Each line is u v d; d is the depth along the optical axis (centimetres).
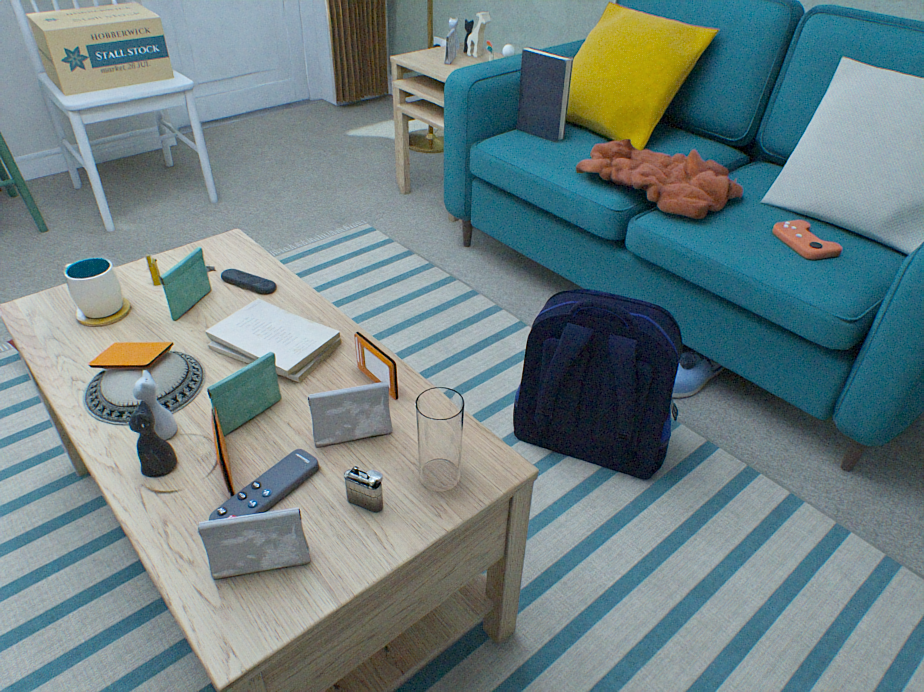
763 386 167.3
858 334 144.5
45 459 161.8
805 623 132.9
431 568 97.4
